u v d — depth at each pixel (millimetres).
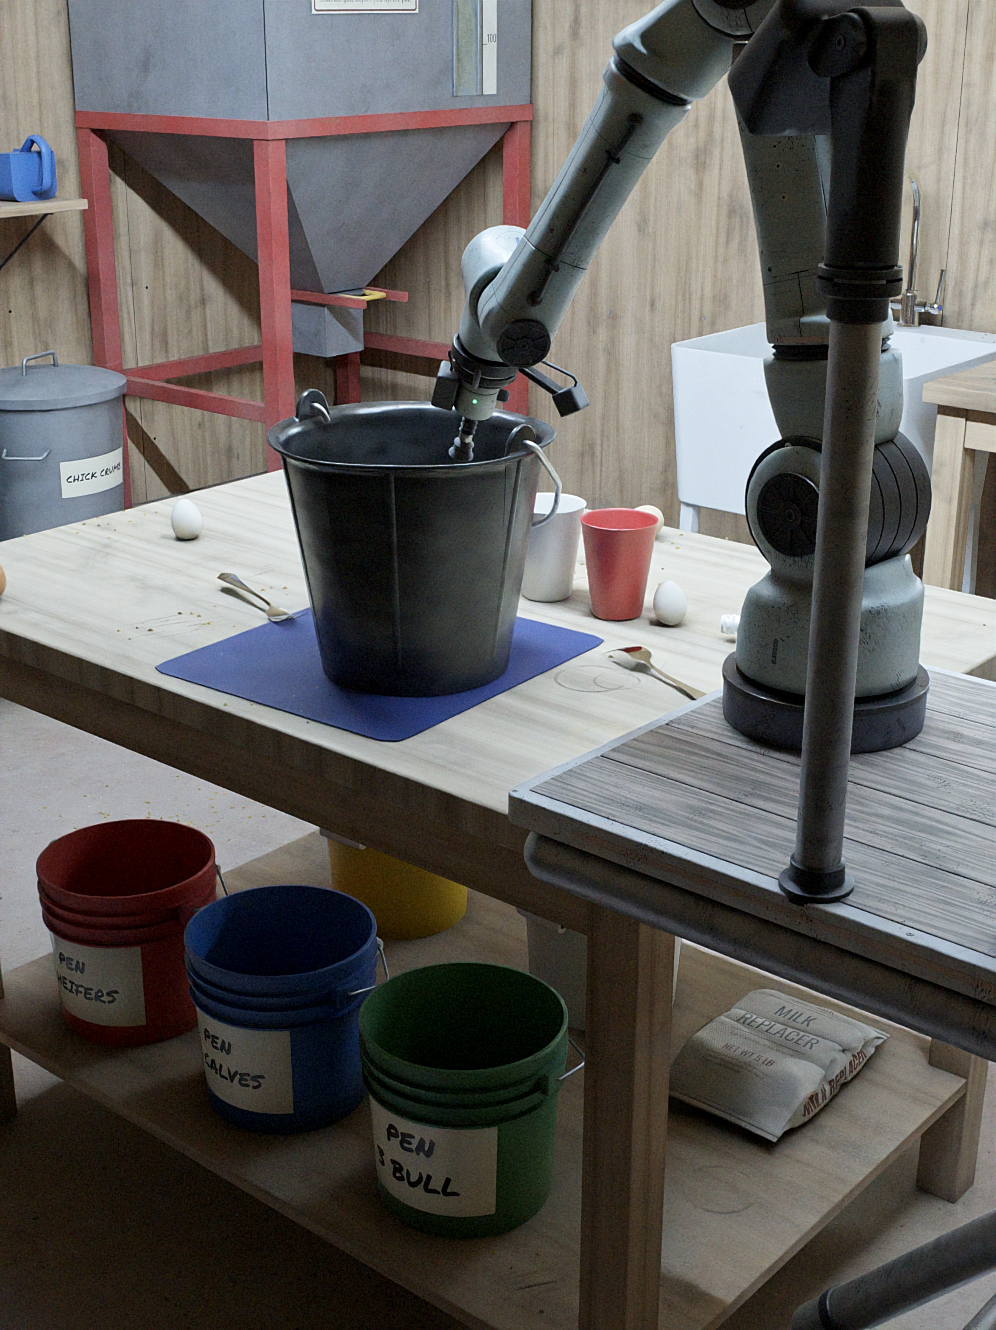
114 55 4109
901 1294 1784
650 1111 1705
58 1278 2280
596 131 1447
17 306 4308
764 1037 2325
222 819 3566
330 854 2731
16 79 4160
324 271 4342
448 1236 2051
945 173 3873
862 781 1381
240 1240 2353
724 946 1259
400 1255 2024
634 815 1324
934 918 1175
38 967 2627
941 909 1186
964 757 1425
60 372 4099
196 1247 2339
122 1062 2392
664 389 4520
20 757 3857
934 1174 2431
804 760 1183
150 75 4046
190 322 4729
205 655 2024
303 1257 2321
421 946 2688
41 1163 2508
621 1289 1758
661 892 1290
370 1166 2179
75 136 4321
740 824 1309
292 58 3851
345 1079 2252
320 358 5125
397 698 1900
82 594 2239
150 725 2035
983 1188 2455
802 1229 2066
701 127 4243
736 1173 2166
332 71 3948
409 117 4155
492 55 4324
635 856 1292
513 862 1702
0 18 4091
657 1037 1682
